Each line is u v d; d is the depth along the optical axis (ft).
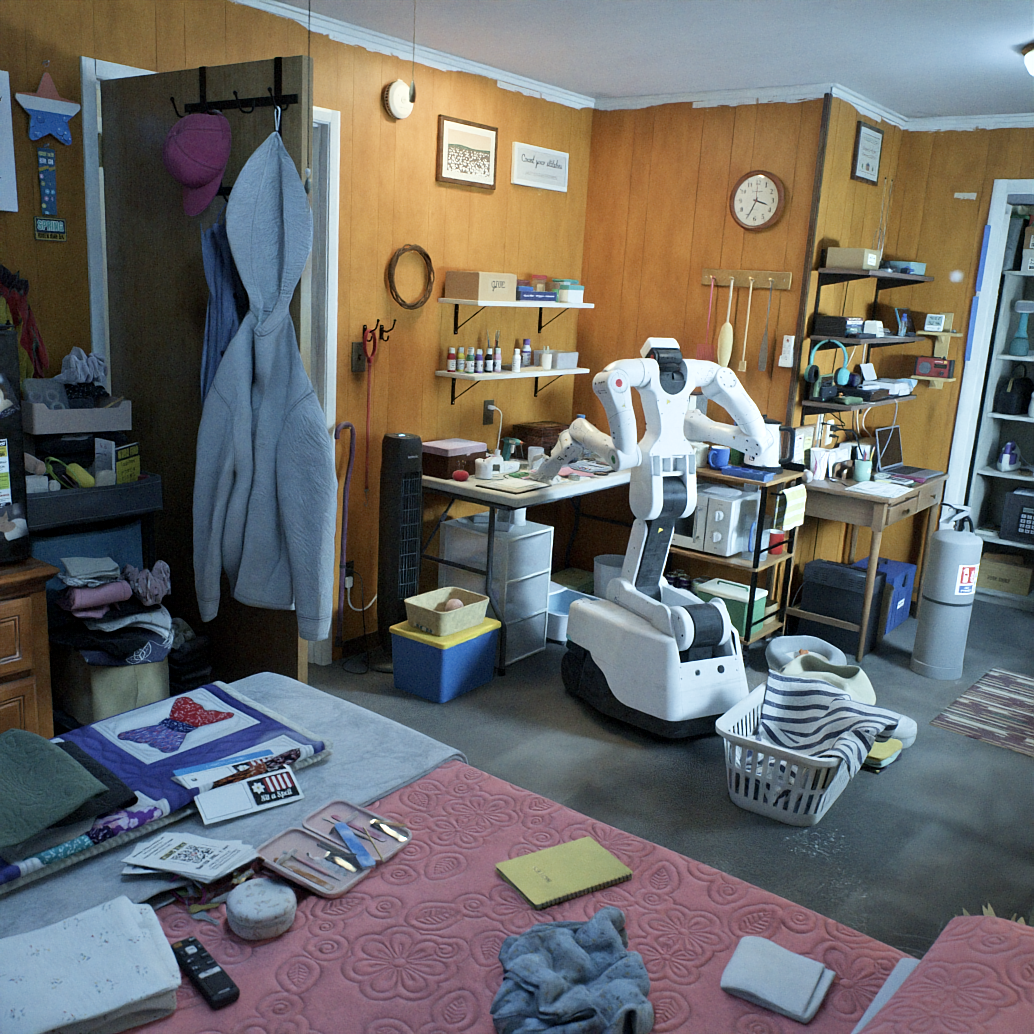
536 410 16.049
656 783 10.702
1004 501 18.572
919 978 4.280
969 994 4.079
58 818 5.291
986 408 17.312
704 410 15.337
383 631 13.385
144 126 9.242
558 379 16.362
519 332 15.336
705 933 5.237
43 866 5.229
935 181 15.693
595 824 6.169
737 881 5.633
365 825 5.994
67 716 8.852
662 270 15.419
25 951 4.635
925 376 15.848
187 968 4.691
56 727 8.781
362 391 13.011
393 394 13.463
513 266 14.932
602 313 16.186
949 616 13.867
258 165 7.973
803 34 10.986
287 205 7.980
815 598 15.059
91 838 5.410
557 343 16.157
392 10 10.963
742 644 15.035
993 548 18.810
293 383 8.117
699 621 11.494
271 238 8.208
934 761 11.580
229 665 9.684
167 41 10.048
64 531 9.321
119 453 9.189
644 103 15.148
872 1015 4.582
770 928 5.283
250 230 8.096
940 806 10.559
